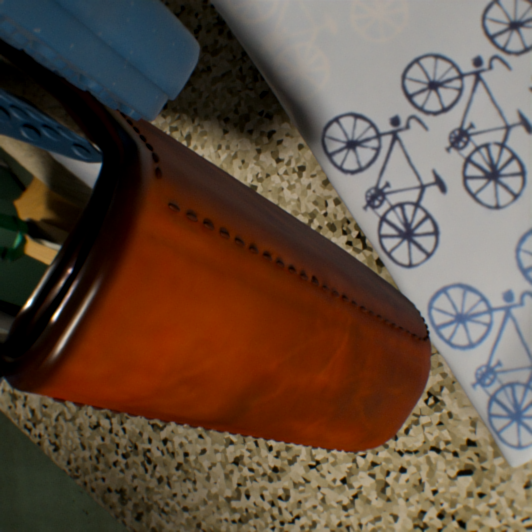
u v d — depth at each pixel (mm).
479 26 205
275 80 231
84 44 63
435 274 209
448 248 208
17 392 315
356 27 222
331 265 111
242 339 88
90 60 64
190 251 79
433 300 209
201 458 268
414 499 230
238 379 91
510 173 201
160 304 76
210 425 97
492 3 203
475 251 205
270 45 232
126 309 73
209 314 82
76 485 1292
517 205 201
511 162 201
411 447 230
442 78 210
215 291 82
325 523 245
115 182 76
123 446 286
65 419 301
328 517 244
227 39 262
